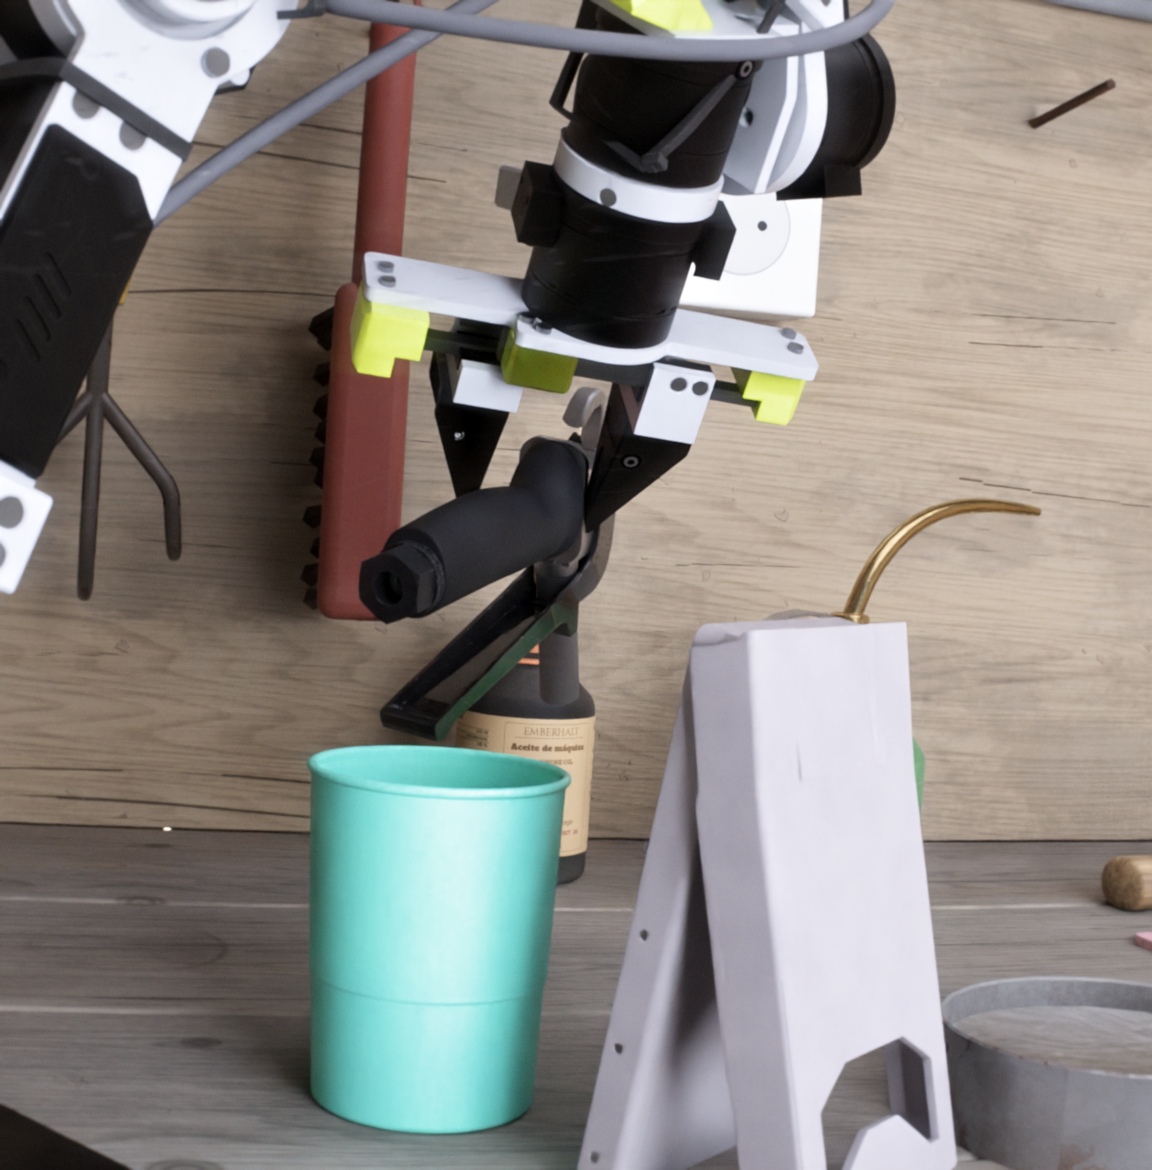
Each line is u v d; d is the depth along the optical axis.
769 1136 0.451
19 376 0.446
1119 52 1.042
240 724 0.920
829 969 0.468
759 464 0.991
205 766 0.916
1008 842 1.041
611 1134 0.480
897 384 1.012
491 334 0.686
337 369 0.846
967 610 1.030
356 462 0.846
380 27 0.850
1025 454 1.036
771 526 0.995
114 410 0.825
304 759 0.930
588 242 0.632
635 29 0.596
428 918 0.513
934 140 1.011
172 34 0.477
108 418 0.825
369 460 0.848
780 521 0.996
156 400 0.900
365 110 0.854
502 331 0.661
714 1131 0.516
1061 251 1.037
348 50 0.918
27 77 0.457
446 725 0.660
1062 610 1.047
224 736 0.918
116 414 0.825
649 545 0.976
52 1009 0.604
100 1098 0.522
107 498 0.896
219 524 0.912
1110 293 1.047
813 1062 0.456
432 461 0.941
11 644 0.886
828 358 0.999
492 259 0.945
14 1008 0.600
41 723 0.891
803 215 0.943
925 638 1.024
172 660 0.908
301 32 0.911
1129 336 1.052
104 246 0.460
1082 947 0.798
